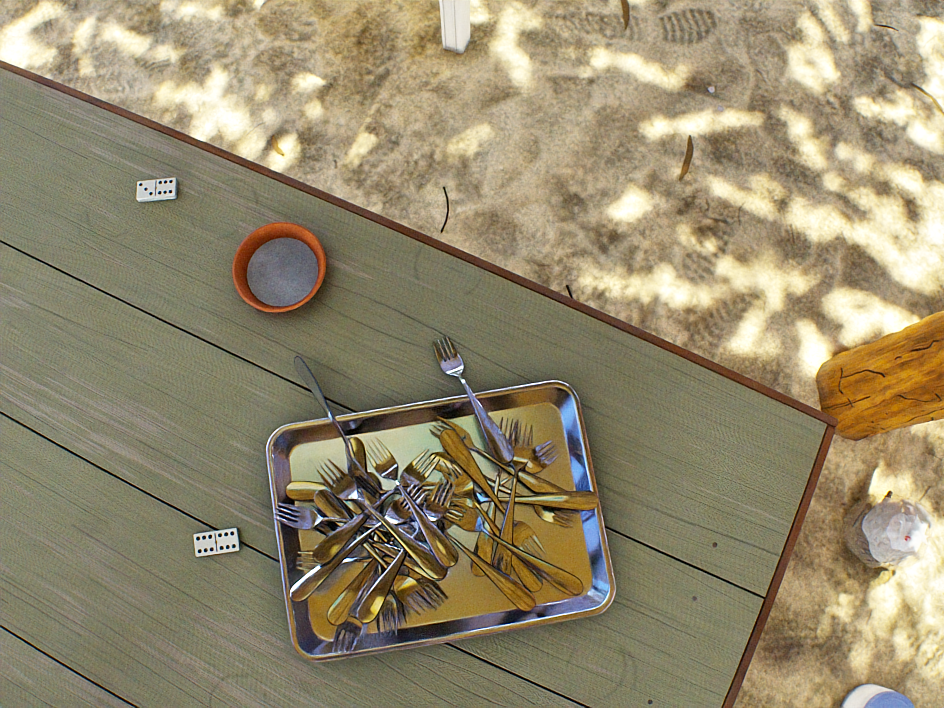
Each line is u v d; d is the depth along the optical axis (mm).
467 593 786
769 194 1700
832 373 1514
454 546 796
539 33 1789
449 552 740
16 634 772
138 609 780
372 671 770
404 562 748
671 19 1797
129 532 797
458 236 1674
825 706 1465
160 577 788
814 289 1645
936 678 1477
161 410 826
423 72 1761
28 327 845
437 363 839
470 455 779
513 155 1713
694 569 793
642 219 1681
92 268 861
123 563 790
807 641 1493
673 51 1777
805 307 1628
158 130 899
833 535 1536
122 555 792
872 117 1751
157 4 1806
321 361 839
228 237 869
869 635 1494
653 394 833
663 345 844
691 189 1699
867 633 1495
